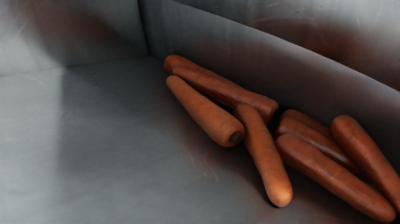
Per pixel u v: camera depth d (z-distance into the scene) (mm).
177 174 257
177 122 335
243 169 285
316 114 356
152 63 480
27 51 339
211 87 386
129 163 254
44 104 300
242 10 308
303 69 323
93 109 316
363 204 250
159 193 231
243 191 256
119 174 239
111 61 449
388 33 218
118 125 301
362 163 281
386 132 298
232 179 268
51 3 327
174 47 452
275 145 294
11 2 287
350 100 306
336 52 268
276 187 244
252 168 290
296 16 270
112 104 335
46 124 271
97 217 194
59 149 245
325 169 275
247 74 390
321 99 335
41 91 322
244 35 346
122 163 252
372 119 301
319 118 357
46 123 272
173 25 417
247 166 291
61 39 368
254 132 303
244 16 313
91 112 310
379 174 263
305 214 245
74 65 407
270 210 241
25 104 291
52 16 339
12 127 252
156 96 379
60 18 349
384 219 240
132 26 446
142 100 361
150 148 280
